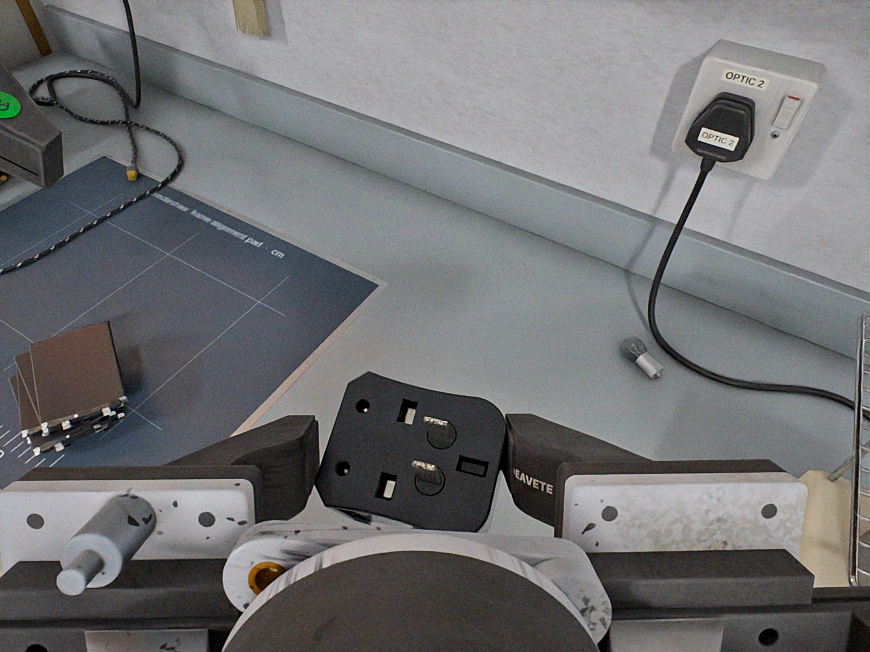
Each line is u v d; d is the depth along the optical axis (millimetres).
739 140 460
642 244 626
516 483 159
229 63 819
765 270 570
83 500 98
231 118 861
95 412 479
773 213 547
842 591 101
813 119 481
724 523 103
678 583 96
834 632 97
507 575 72
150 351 563
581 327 599
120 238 673
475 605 64
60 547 100
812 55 453
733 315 616
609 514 102
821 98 468
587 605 80
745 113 447
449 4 588
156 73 897
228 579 82
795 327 591
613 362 569
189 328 584
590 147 605
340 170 777
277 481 149
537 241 689
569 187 644
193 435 503
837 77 454
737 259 578
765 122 461
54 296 609
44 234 675
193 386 537
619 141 584
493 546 85
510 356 571
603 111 573
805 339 594
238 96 828
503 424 166
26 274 630
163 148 802
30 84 917
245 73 808
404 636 58
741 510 103
